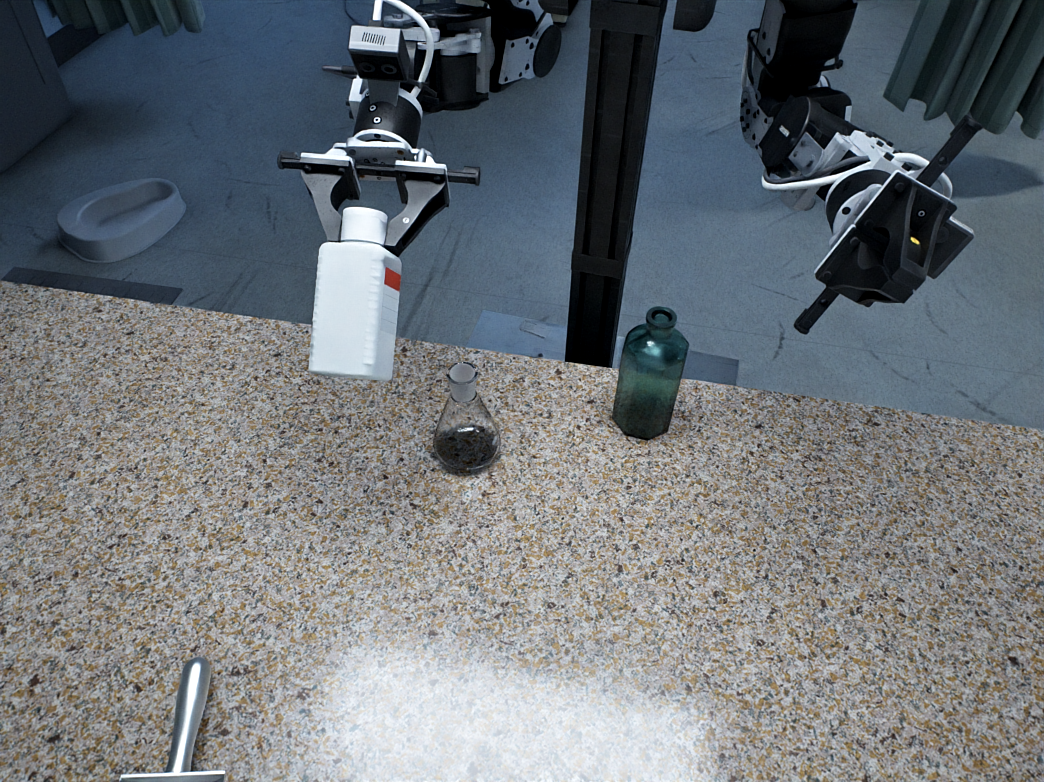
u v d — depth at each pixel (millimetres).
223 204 2304
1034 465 794
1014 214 2358
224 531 719
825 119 646
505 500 749
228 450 784
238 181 2391
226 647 643
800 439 811
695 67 3010
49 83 2500
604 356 979
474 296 2040
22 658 633
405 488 757
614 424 819
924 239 475
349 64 2962
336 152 650
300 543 712
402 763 583
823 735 604
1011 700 627
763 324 1988
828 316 2015
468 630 657
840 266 521
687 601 680
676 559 709
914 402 1811
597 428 815
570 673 634
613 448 797
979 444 811
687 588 689
